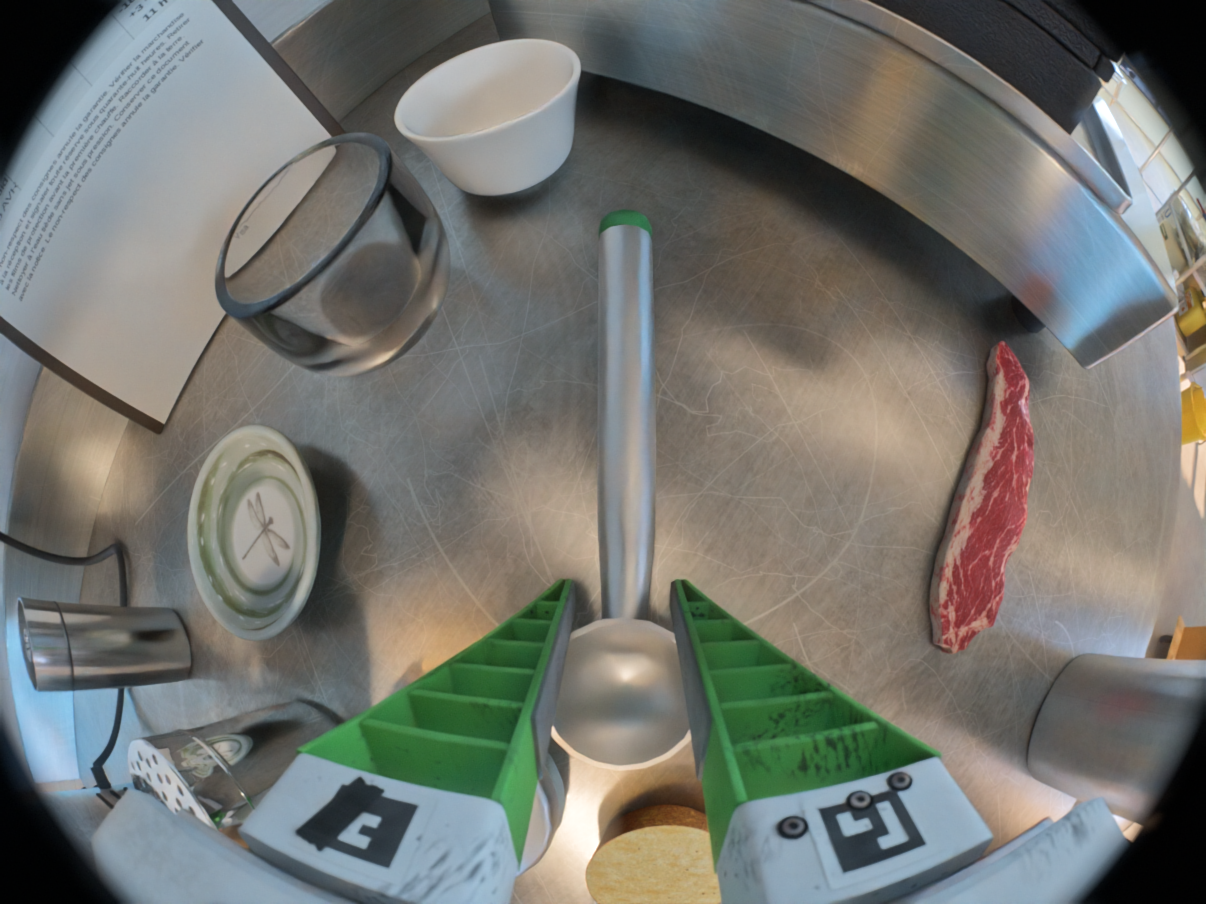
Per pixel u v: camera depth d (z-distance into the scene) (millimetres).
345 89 233
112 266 135
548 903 136
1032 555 147
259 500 180
